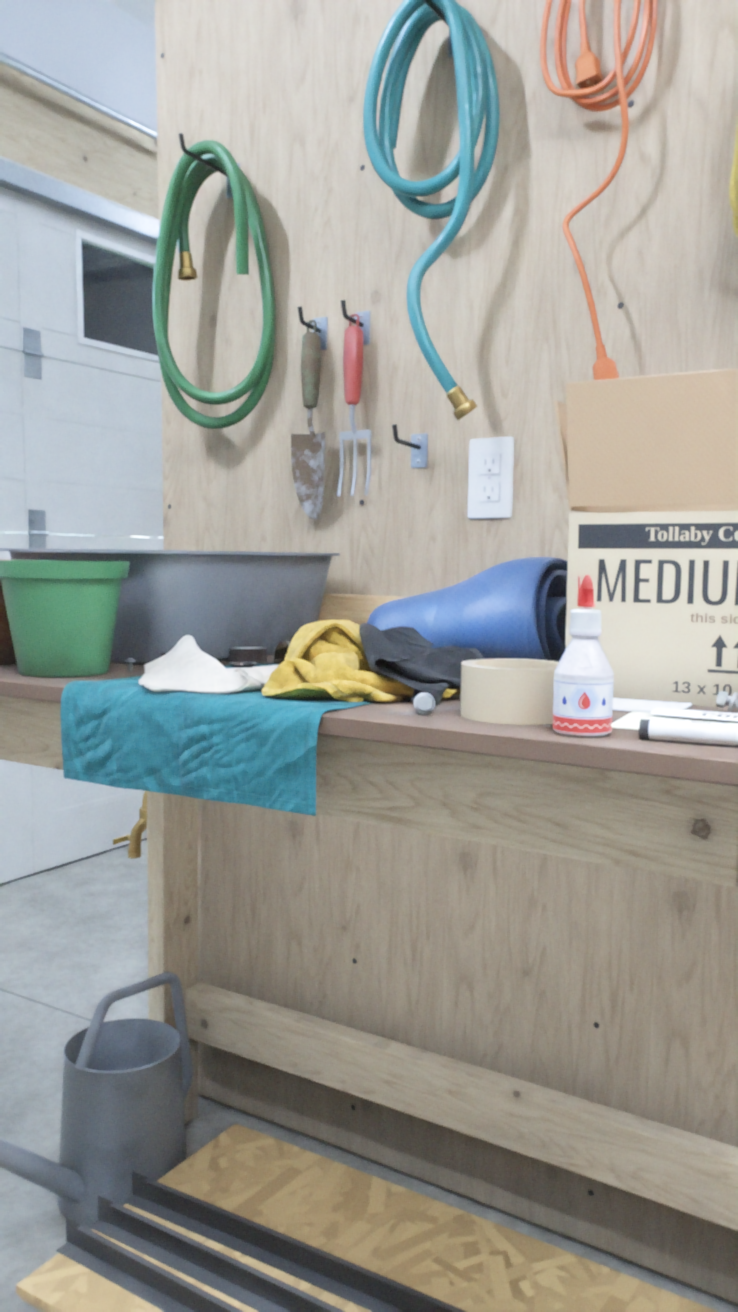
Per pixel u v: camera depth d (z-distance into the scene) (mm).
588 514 1069
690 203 1332
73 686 1121
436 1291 1337
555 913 1511
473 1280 1357
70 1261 1388
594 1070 1499
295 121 1643
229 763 997
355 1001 1718
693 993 1411
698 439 996
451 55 1489
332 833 1716
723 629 1014
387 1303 1312
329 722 942
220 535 1794
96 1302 1314
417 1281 1354
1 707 1258
